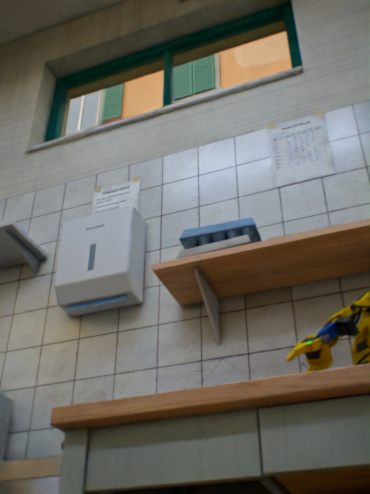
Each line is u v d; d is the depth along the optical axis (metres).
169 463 1.029
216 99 2.404
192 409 1.033
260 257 1.673
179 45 2.896
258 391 0.991
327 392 0.963
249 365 1.724
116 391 1.843
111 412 1.073
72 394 1.897
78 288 1.968
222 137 2.275
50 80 3.068
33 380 1.984
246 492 1.480
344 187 1.934
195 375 1.771
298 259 1.682
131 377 1.849
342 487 1.077
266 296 1.825
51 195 2.457
